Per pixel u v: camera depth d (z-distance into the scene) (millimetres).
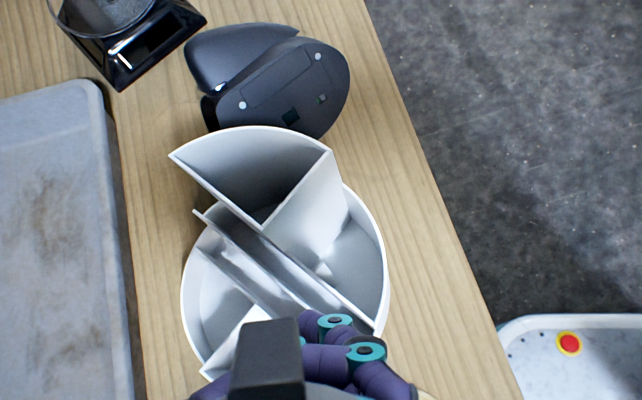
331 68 324
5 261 369
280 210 229
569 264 1217
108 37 392
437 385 300
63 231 371
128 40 398
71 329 344
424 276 323
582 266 1211
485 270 1242
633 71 1363
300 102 322
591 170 1288
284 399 86
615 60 1382
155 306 345
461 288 317
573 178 1288
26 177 392
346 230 340
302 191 236
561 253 1229
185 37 417
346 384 151
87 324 343
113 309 301
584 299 1186
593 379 911
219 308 335
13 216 382
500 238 1263
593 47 1406
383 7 1564
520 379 927
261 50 312
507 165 1326
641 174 1266
